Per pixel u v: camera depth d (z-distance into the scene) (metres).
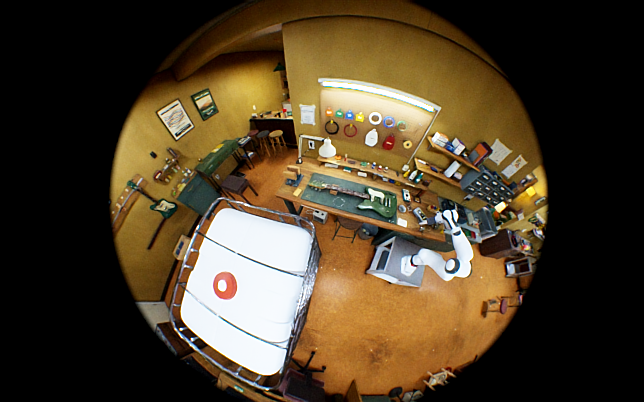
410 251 1.137
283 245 0.739
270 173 2.634
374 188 1.326
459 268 0.436
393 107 0.770
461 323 0.923
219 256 0.649
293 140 2.953
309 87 0.827
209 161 1.625
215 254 0.651
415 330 1.060
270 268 0.659
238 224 0.793
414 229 1.076
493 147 0.551
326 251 1.795
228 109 1.790
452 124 0.658
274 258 0.690
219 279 0.531
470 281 1.328
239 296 0.532
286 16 0.294
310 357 0.872
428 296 1.339
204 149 1.656
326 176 1.394
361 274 1.613
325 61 0.613
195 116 1.212
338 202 1.213
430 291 1.380
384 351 0.935
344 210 1.167
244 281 0.589
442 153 0.910
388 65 0.527
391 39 0.363
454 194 1.218
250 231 0.773
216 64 0.991
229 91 1.582
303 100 0.946
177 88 0.676
